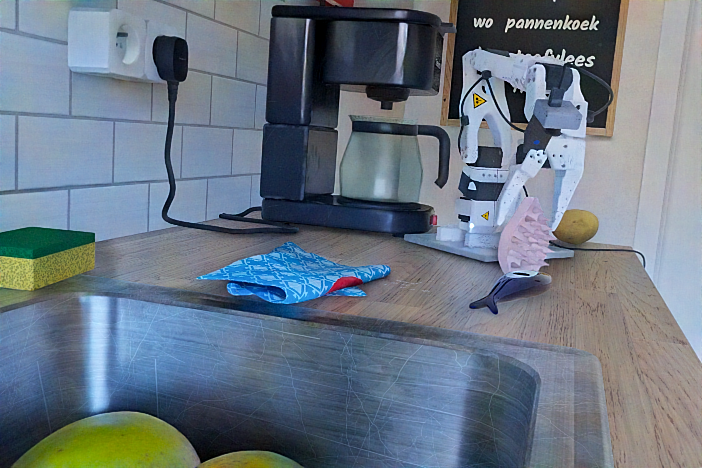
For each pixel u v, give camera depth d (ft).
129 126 2.760
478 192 2.860
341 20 3.221
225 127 3.516
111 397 1.881
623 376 1.495
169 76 2.589
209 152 3.389
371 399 1.673
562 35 6.620
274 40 3.298
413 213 3.301
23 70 2.205
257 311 1.781
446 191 7.180
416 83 3.205
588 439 1.122
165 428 1.564
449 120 7.001
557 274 2.660
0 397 1.653
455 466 1.619
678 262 6.778
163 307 1.829
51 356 1.803
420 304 2.017
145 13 2.779
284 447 1.746
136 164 2.832
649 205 6.579
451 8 6.872
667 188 6.645
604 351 1.673
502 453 1.538
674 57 6.375
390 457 1.666
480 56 2.783
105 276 2.086
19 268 1.816
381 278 2.348
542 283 2.164
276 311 1.794
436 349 1.621
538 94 2.424
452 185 7.155
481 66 2.773
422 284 2.298
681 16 6.320
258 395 1.760
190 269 2.273
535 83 2.429
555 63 2.520
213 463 1.301
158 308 1.834
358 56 3.213
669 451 1.130
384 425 1.666
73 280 1.973
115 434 1.468
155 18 2.847
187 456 1.528
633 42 6.501
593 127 6.630
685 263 6.760
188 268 2.287
